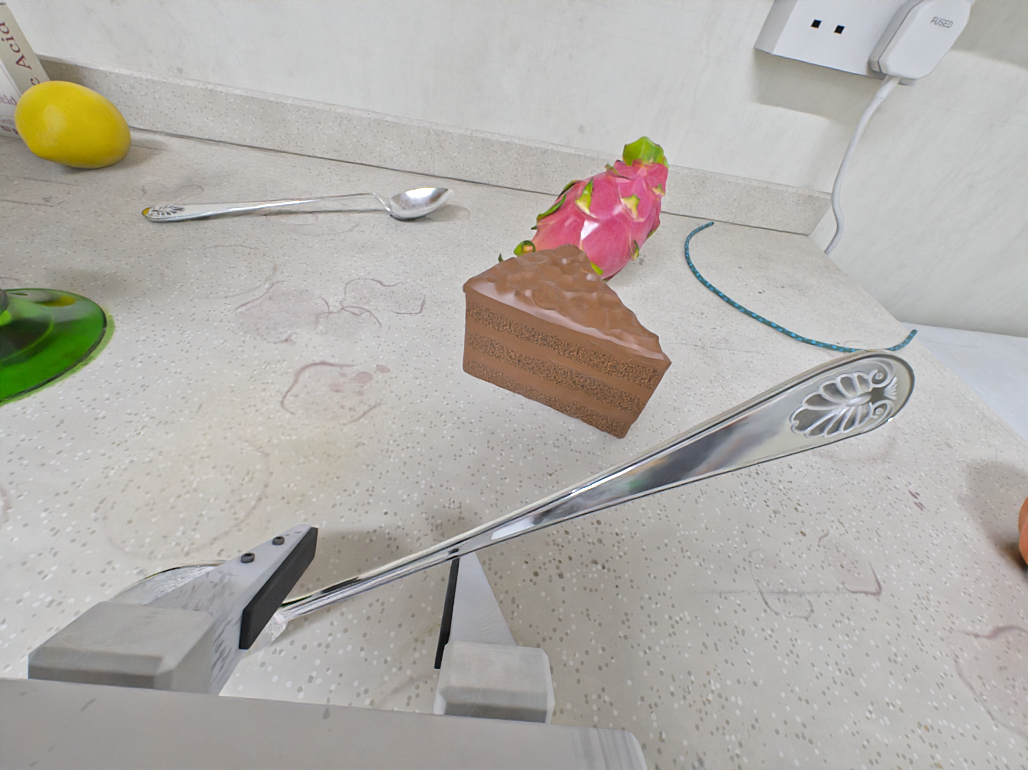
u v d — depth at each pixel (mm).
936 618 185
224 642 74
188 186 334
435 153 413
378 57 367
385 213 359
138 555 150
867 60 350
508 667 69
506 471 200
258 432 192
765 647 164
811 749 144
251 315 244
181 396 198
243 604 79
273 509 169
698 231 452
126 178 326
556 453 213
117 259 258
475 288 194
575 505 95
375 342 246
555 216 286
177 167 353
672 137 424
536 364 211
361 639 144
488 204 408
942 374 332
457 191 416
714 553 189
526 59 371
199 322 233
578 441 221
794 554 196
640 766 54
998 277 574
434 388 229
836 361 85
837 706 154
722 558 188
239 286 260
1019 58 386
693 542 191
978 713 161
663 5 348
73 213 283
